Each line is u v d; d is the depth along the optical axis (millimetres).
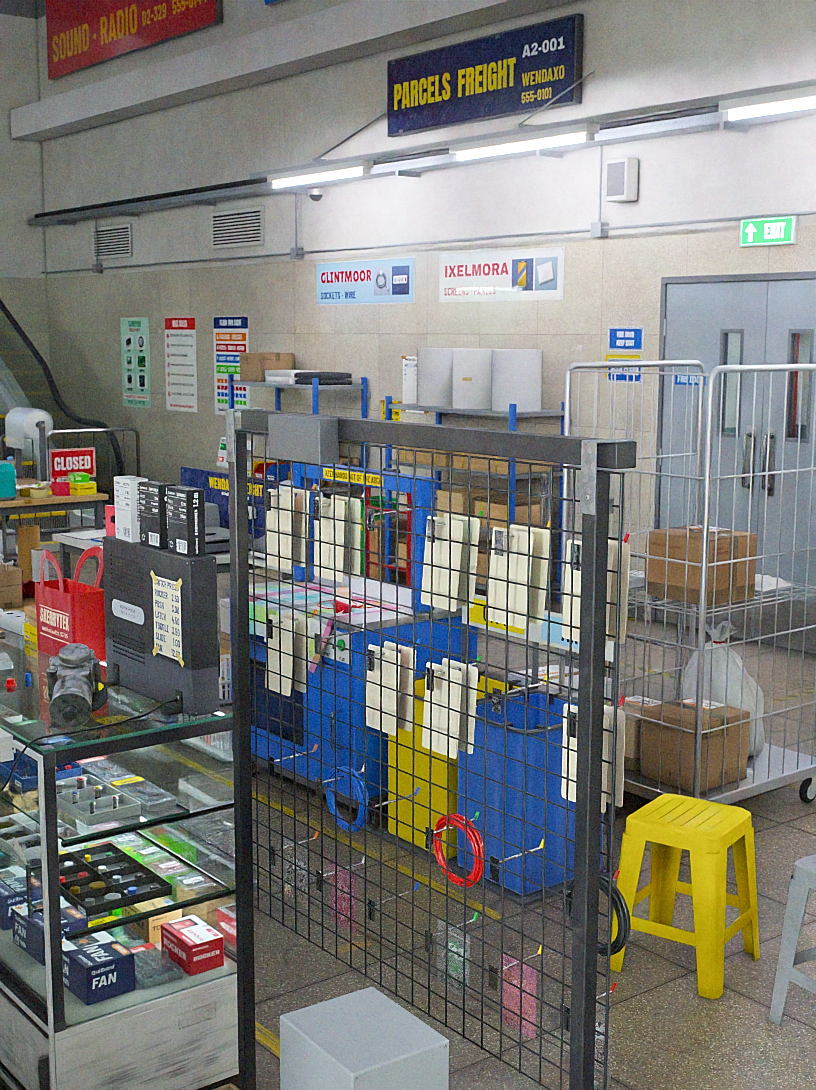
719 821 3881
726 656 5398
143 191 13573
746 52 7795
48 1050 3006
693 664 5542
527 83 9118
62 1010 2956
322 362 11402
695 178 8164
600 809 2135
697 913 3795
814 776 5354
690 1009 3727
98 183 14329
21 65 15097
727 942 4139
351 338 11049
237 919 3031
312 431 2604
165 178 13202
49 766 2866
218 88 11973
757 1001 3774
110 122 13940
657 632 8432
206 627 3091
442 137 9940
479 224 9712
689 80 8132
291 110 11420
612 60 8592
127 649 3330
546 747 2236
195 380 13091
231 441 2856
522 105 9174
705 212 8128
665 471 8565
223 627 7552
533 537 2272
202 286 12837
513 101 9238
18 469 9065
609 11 8574
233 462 2864
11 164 15165
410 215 10312
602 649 2093
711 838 3767
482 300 9751
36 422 8742
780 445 7864
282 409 11949
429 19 9398
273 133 11664
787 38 7573
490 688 5035
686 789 4997
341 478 5431
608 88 8639
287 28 10745
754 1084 3356
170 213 13188
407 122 10143
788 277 7704
